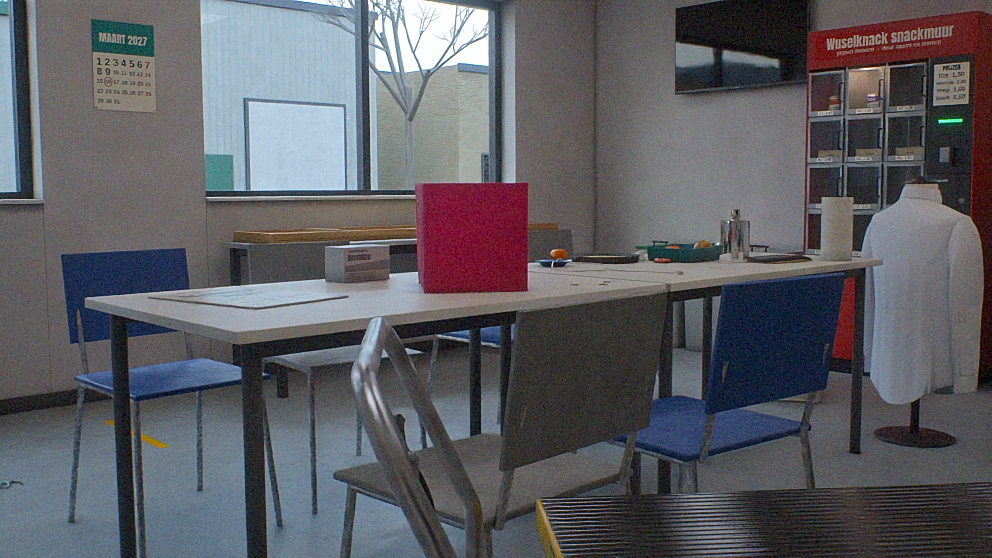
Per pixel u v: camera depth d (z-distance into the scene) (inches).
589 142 269.56
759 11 227.04
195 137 190.39
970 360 140.49
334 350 127.77
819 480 128.91
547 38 255.76
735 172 237.99
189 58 188.50
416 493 26.82
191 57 188.77
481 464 74.43
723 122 239.64
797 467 135.03
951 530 39.94
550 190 260.07
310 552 104.12
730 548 38.19
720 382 75.29
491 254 96.21
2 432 156.13
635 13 257.84
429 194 94.71
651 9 253.83
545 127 257.29
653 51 254.23
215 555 103.25
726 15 233.80
